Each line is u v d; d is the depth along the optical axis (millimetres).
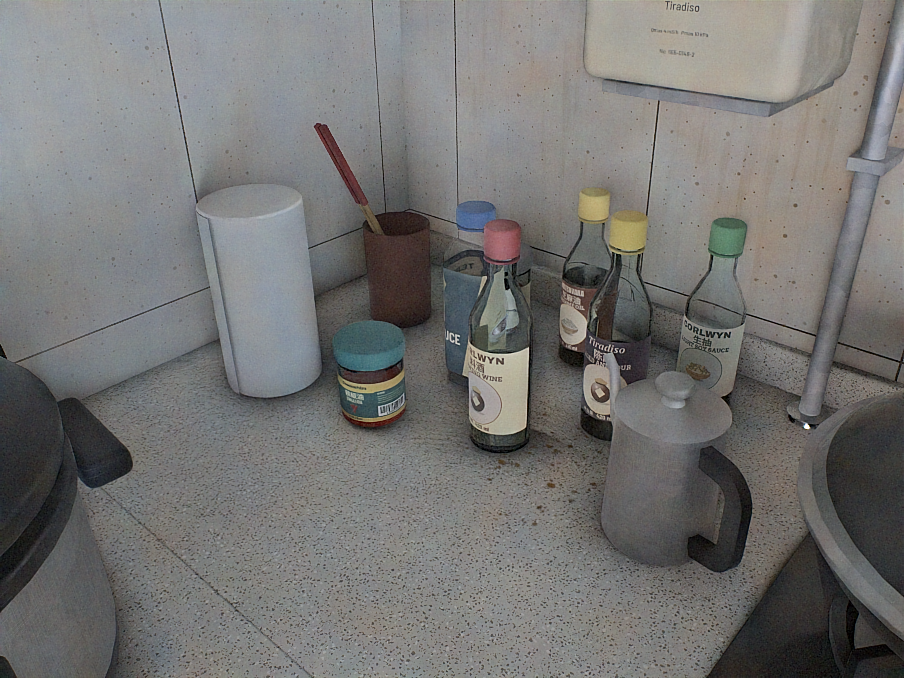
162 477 771
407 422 843
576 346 910
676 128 866
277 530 704
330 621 615
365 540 691
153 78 845
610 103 909
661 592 634
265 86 952
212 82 898
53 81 771
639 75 693
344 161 889
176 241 928
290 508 729
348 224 1125
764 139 806
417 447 805
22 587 423
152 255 911
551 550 676
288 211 806
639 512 639
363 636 602
